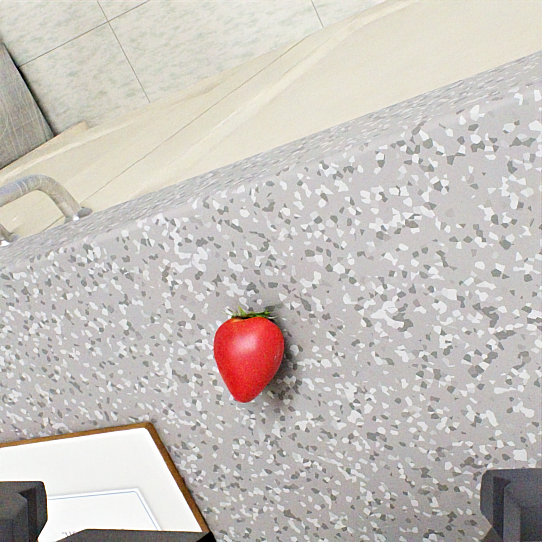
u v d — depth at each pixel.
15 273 0.350
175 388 0.345
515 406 0.288
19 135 1.380
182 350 0.334
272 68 0.920
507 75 0.262
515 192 0.255
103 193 0.685
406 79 0.557
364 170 0.270
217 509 0.368
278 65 0.920
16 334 0.366
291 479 0.343
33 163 1.227
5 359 0.376
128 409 0.361
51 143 1.377
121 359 0.349
